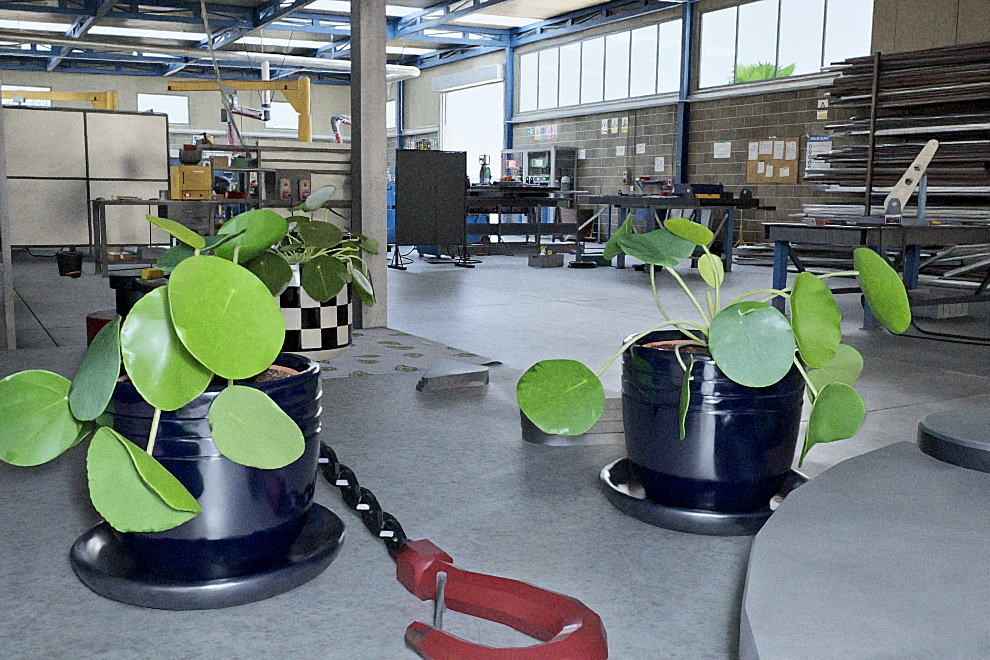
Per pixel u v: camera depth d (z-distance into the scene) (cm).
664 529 65.1
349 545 61.3
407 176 1226.8
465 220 1275.6
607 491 67.7
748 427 62.9
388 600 53.1
